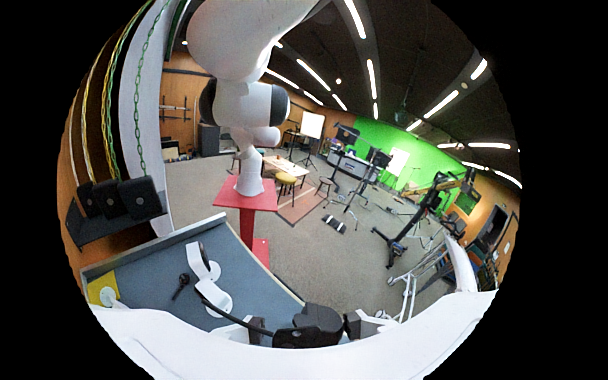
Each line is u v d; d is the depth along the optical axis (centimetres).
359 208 250.2
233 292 21.0
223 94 18.6
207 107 19.6
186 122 246.0
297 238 147.3
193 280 19.8
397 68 107.6
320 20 75.3
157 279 15.5
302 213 192.5
